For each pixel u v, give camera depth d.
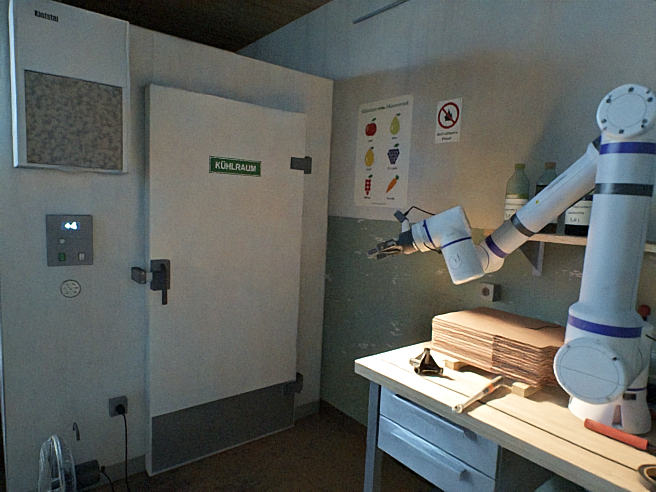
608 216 1.012
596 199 1.043
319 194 2.750
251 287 2.419
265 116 2.351
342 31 2.650
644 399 1.177
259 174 2.369
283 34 3.162
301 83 2.572
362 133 2.539
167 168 2.060
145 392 2.189
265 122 2.356
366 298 2.560
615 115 0.979
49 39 1.571
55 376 1.944
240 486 2.159
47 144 1.610
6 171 1.751
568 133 1.648
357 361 1.586
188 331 2.219
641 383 1.161
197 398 2.292
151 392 2.135
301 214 2.574
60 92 1.617
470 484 1.270
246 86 2.356
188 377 2.247
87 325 2.002
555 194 1.234
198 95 2.112
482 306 1.960
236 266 2.346
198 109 2.120
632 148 0.975
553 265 1.708
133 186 2.057
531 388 1.368
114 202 2.013
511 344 1.405
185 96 2.074
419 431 1.416
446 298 2.113
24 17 1.519
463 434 1.244
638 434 1.150
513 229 1.324
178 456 2.262
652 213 1.449
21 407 1.877
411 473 2.322
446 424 1.289
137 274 2.005
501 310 1.888
